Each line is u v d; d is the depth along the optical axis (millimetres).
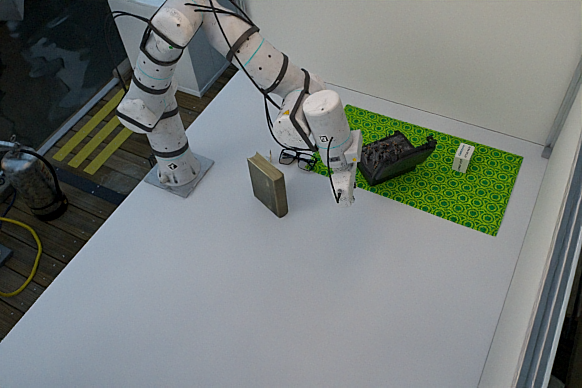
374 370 1473
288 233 1775
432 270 1654
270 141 2048
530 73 1760
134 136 3126
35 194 2609
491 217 1757
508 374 945
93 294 1681
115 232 1826
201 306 1630
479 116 1987
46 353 1567
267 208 1847
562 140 1618
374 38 1962
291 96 1418
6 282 2558
